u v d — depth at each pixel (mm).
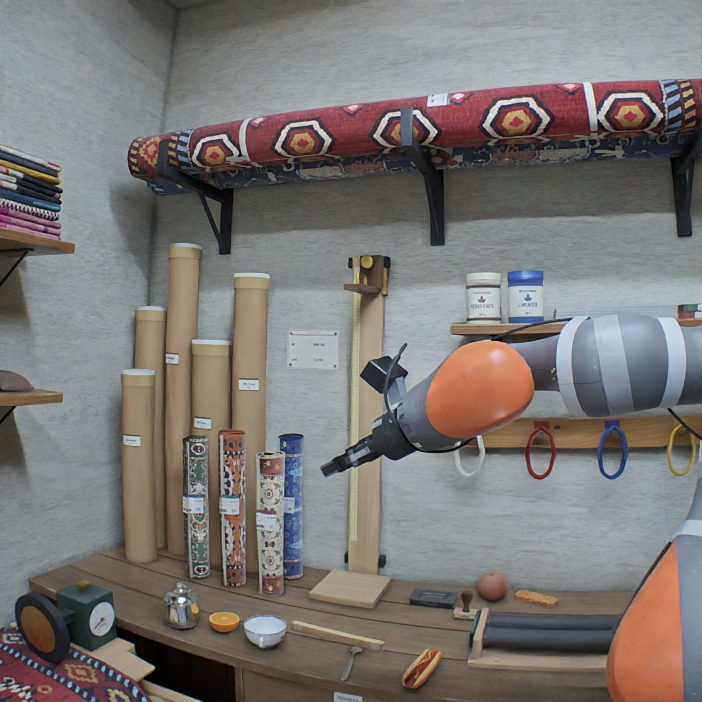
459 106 1286
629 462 1345
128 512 1528
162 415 1725
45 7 1433
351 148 1397
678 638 395
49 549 1365
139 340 1733
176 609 1115
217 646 1062
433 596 1333
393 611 1280
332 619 1234
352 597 1328
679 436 1283
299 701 976
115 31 1740
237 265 1816
